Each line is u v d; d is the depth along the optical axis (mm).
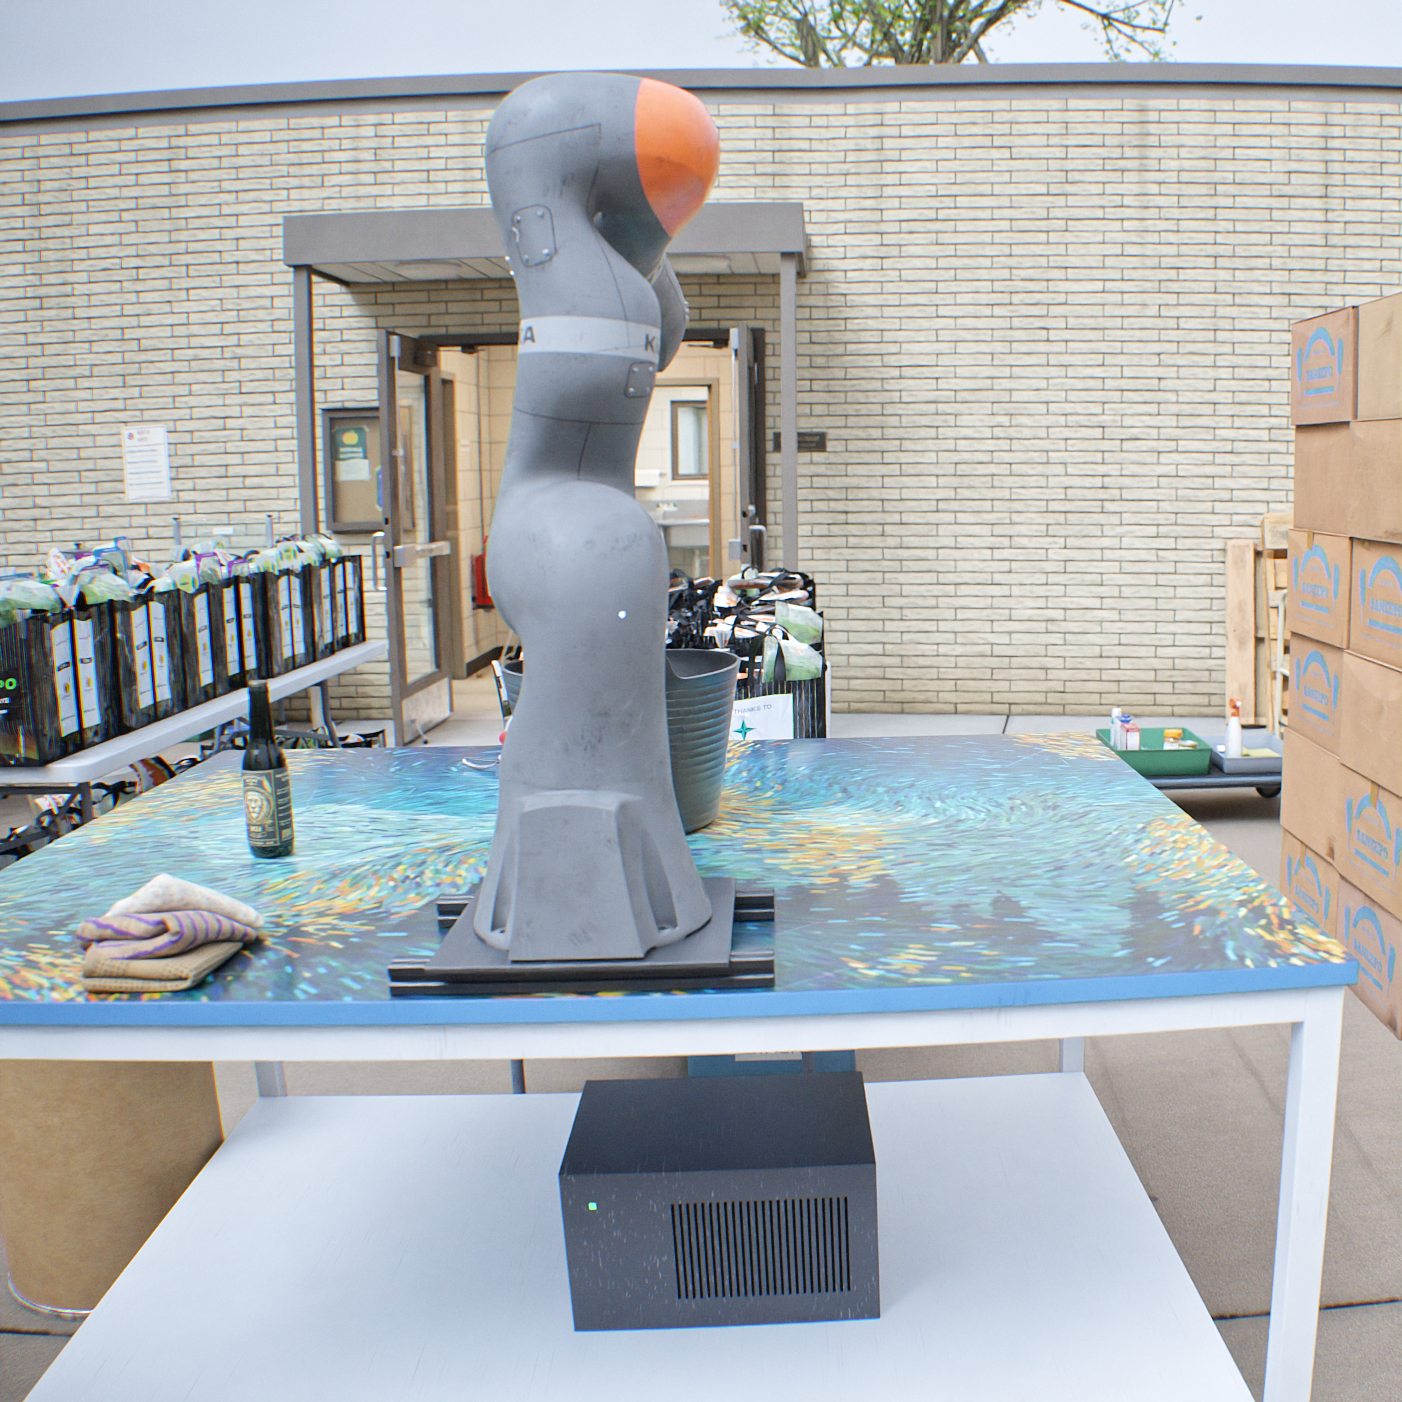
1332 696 3926
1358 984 3728
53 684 3116
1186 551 7916
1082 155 7617
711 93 7591
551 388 1305
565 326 1290
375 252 6662
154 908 1374
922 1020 1375
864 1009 1355
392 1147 2355
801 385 7897
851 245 7780
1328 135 7505
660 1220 1830
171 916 1314
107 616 3384
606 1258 1829
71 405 7471
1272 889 1670
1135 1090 3183
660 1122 1964
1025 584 8017
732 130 7637
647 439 14623
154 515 7631
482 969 1288
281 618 4545
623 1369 1760
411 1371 1725
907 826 1976
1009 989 1372
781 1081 2113
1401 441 3336
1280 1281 1499
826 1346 1828
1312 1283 1485
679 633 3792
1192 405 7789
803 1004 1346
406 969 1300
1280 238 7613
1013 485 7925
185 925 1319
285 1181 2210
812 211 7753
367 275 7277
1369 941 3644
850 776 2297
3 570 7566
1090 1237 2117
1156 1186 2734
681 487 14738
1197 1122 3015
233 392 7566
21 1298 2143
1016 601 8026
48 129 7211
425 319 7623
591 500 1313
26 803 5771
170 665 3745
